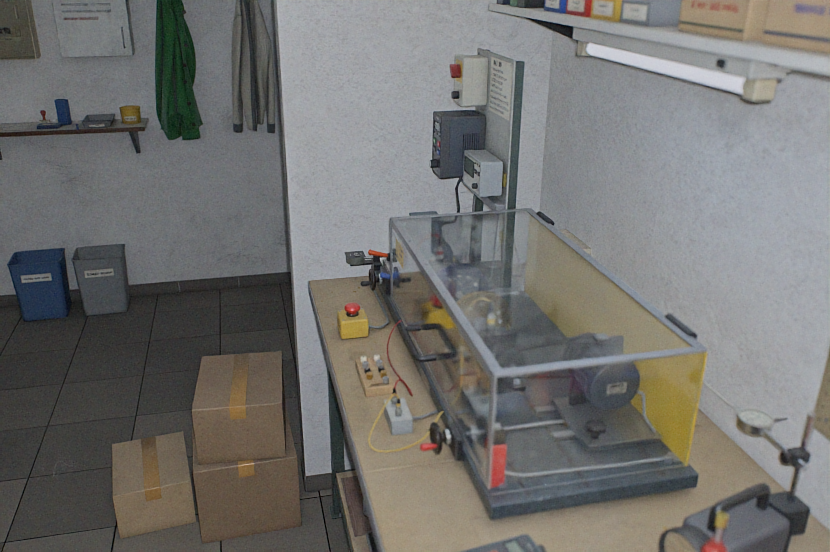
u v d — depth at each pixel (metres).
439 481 1.399
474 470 1.352
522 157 2.364
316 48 2.099
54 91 3.719
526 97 2.292
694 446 1.503
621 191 1.910
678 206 1.667
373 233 2.348
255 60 3.783
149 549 2.403
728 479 1.408
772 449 1.429
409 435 1.534
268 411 2.316
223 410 2.290
